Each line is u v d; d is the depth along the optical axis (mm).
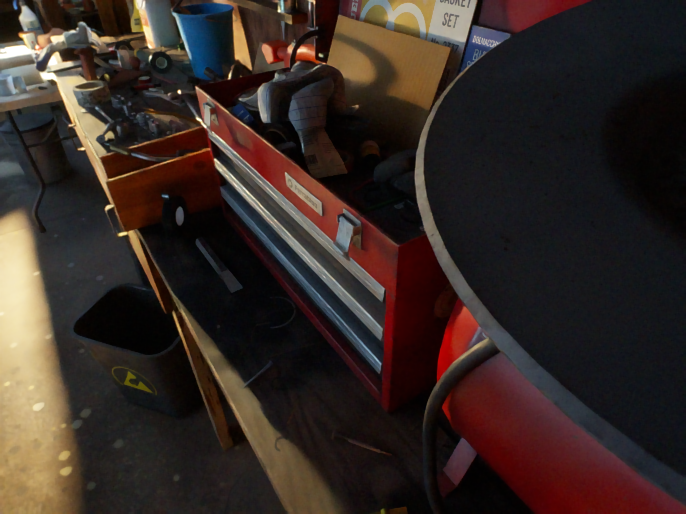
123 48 2075
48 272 2263
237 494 1405
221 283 743
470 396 359
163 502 1392
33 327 1974
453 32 594
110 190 807
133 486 1432
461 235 218
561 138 267
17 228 2574
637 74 301
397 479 490
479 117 289
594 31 340
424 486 483
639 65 306
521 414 319
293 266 651
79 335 1467
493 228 220
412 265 418
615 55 318
